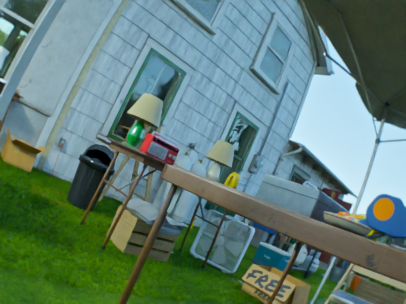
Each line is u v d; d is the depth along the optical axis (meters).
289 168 7.208
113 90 4.271
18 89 3.303
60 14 3.538
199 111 5.260
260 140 6.365
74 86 3.906
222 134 5.645
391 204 0.635
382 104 2.322
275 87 6.200
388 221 0.626
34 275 1.188
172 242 2.541
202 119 5.339
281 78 6.340
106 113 4.270
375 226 0.642
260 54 5.831
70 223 2.287
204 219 3.012
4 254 1.209
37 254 1.438
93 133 4.201
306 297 2.416
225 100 5.579
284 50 6.346
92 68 4.012
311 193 0.809
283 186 0.879
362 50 1.838
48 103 3.693
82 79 3.956
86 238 2.114
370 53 1.808
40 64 3.526
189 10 4.639
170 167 0.832
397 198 0.631
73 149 4.056
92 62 3.994
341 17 1.641
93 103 4.125
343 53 1.879
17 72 0.708
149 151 2.161
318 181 8.258
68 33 3.666
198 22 4.897
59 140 3.912
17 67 0.706
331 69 7.129
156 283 1.867
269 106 6.351
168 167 0.837
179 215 4.906
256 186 6.559
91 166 2.940
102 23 3.935
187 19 4.778
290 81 6.663
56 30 3.557
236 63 5.594
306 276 4.384
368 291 2.898
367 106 2.311
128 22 4.199
